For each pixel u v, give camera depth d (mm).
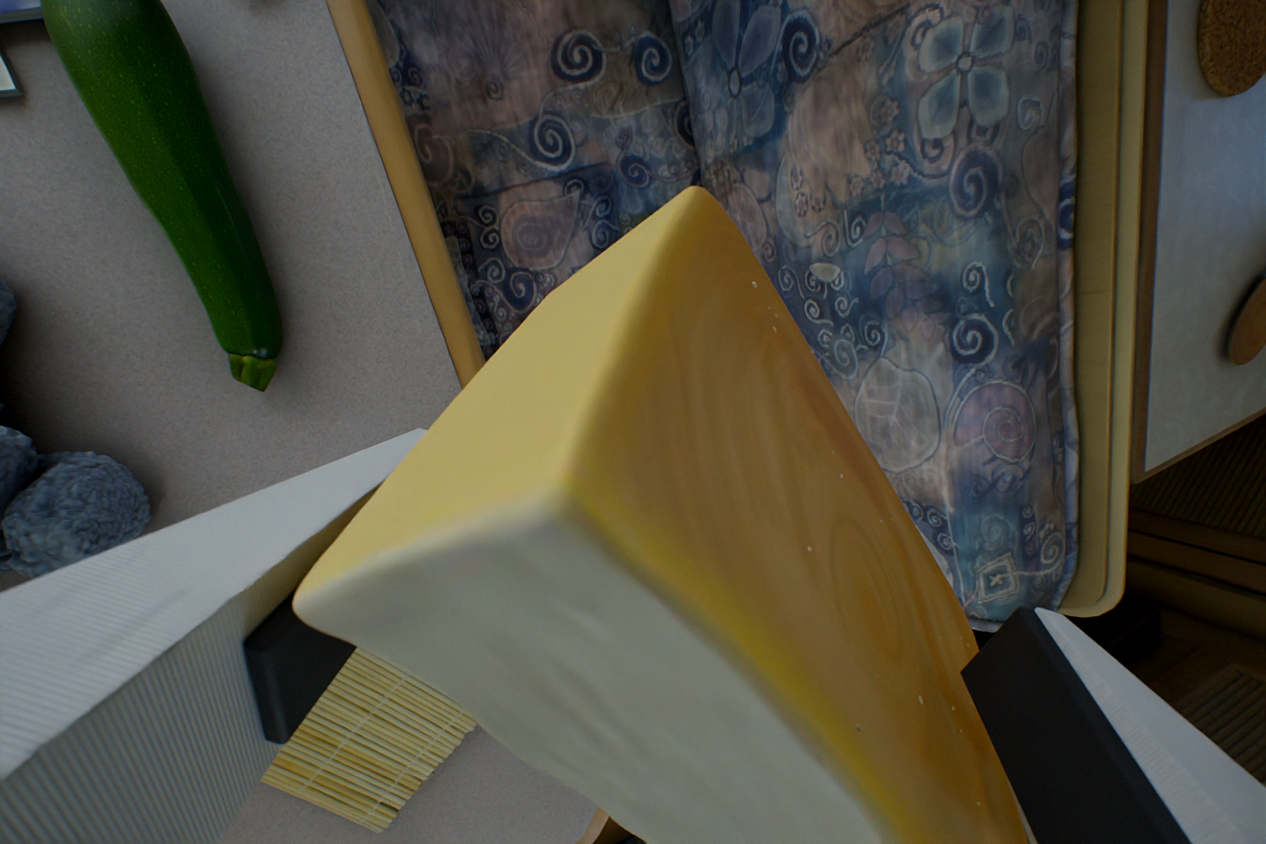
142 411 308
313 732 372
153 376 306
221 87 291
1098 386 445
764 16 486
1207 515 1115
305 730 370
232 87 292
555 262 622
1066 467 474
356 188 322
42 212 276
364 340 340
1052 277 426
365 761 390
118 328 296
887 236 446
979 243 408
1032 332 431
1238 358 478
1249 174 442
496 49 565
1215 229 441
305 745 371
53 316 286
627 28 600
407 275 341
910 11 374
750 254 66
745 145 557
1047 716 54
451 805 429
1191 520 1132
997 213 399
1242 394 507
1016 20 360
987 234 405
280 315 321
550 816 464
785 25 466
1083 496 485
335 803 383
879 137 422
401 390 353
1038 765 54
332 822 397
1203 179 423
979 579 501
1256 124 432
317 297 326
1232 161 431
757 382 51
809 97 465
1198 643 1017
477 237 593
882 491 76
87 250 285
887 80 401
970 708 72
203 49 285
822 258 515
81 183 279
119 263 291
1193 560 1093
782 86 489
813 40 444
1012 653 61
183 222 266
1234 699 893
